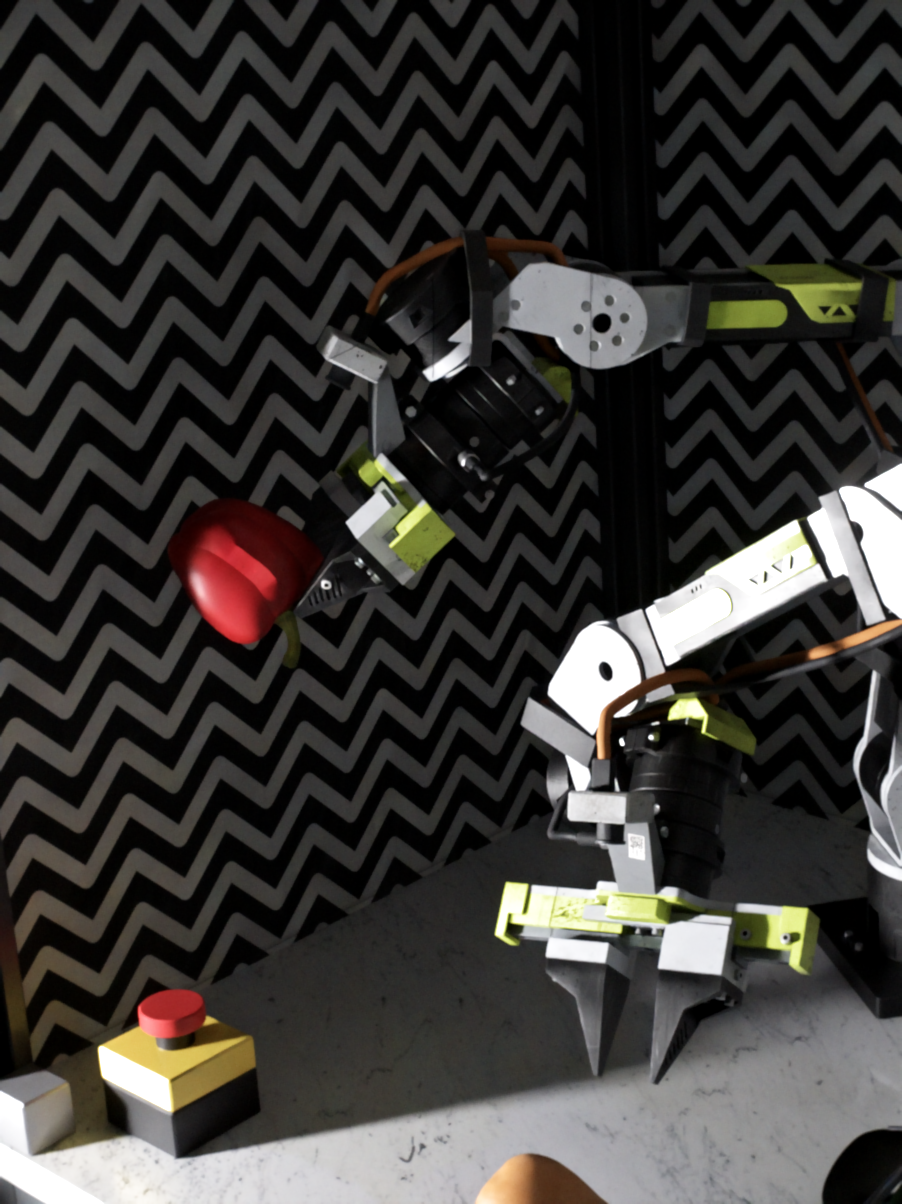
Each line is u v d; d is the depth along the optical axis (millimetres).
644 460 1669
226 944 1482
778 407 1602
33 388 1283
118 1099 1296
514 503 1625
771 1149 1241
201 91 1338
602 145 1606
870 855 1423
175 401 1365
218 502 1281
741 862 1612
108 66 1283
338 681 1518
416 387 1525
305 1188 1232
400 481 1263
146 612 1378
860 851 1617
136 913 1416
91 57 1272
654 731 1217
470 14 1500
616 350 1257
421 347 1255
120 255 1314
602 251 1628
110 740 1374
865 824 1651
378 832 1576
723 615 1137
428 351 1255
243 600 1256
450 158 1511
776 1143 1246
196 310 1365
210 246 1365
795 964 1150
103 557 1344
